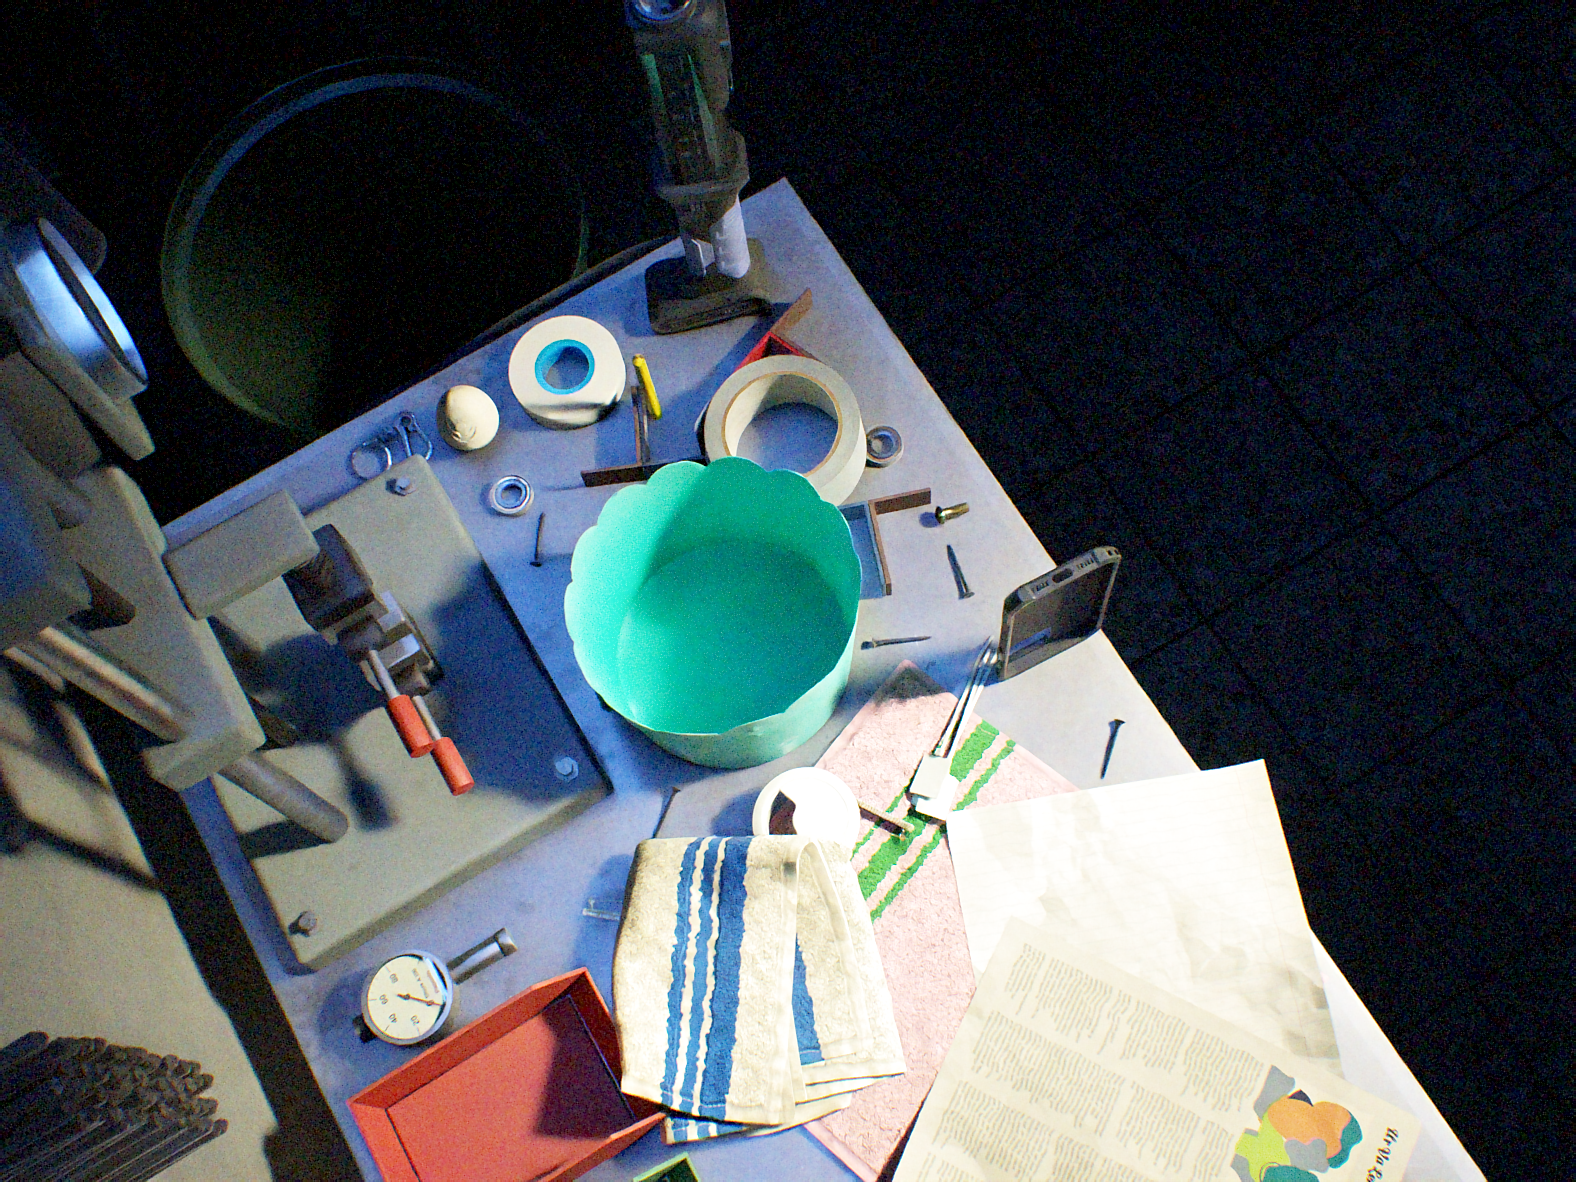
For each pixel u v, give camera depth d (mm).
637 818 1203
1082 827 1176
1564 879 2011
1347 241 2290
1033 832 1177
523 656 1204
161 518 1963
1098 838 1173
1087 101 2384
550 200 1892
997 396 2251
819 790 1170
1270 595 2142
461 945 1182
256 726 953
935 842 1179
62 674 812
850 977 1130
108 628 948
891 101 2404
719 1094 1107
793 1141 1128
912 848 1179
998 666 1190
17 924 951
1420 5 2398
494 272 2142
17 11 2061
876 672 1225
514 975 1174
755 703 1220
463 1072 1147
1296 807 2057
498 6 2241
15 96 2499
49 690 1231
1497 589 2126
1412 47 2378
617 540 1186
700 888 1143
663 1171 1087
